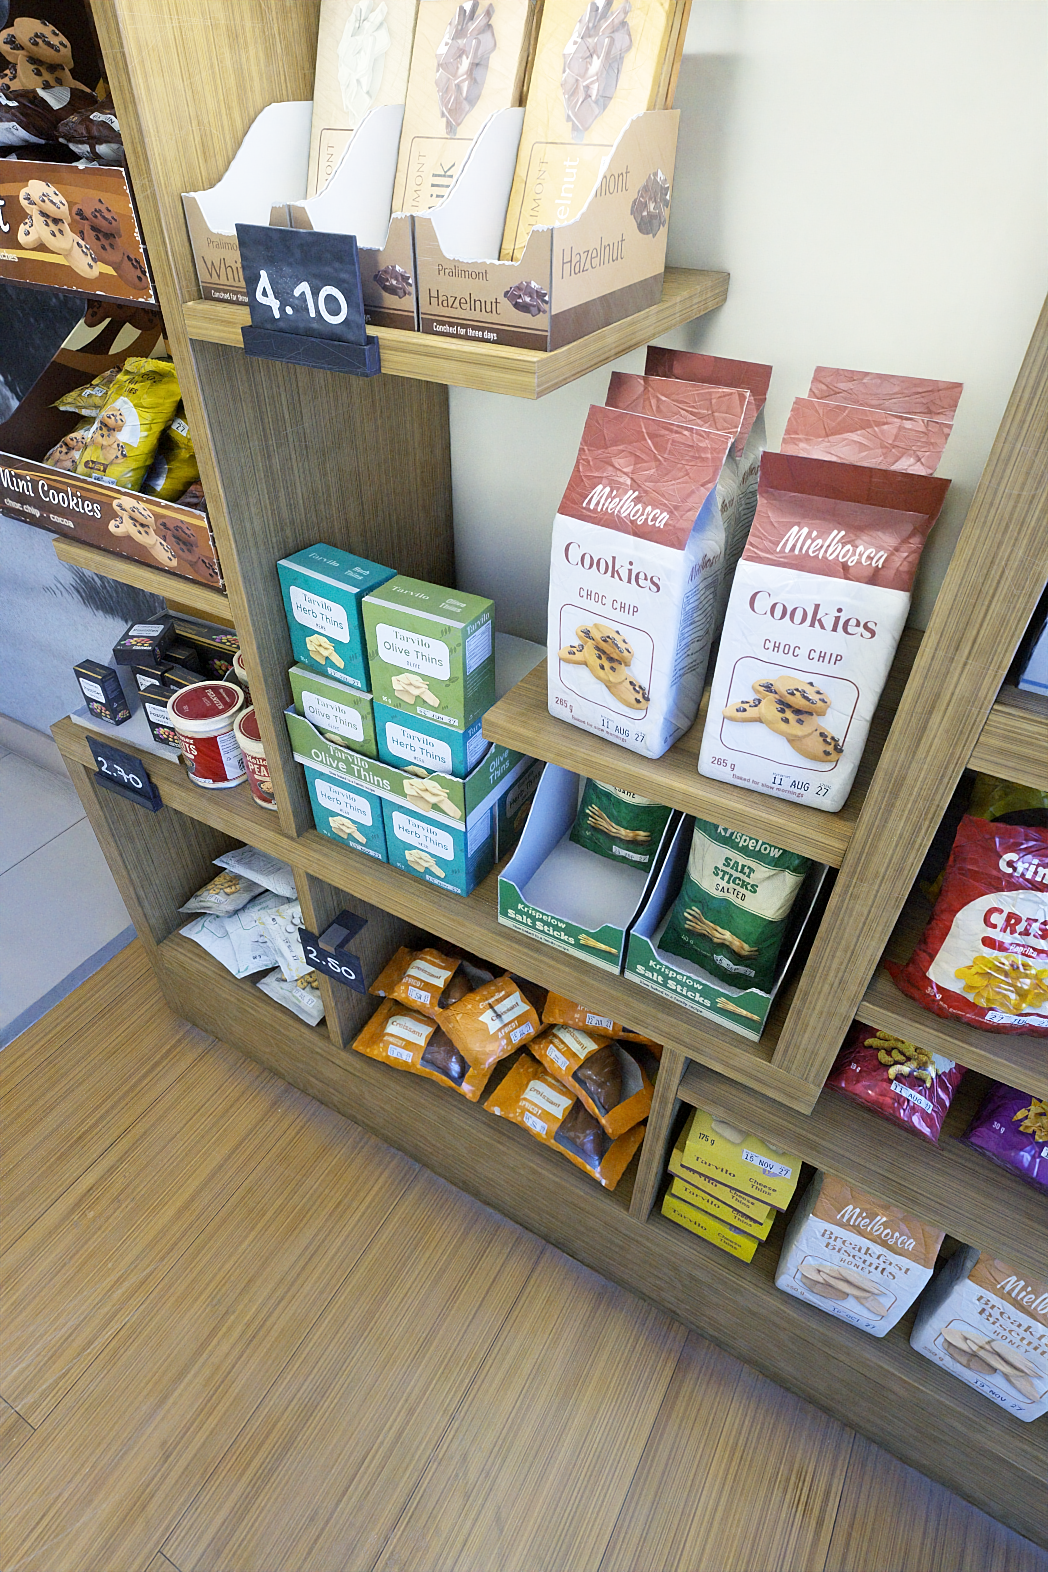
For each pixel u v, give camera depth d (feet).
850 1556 2.788
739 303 2.115
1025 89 1.652
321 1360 3.203
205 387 1.894
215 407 1.935
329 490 2.350
